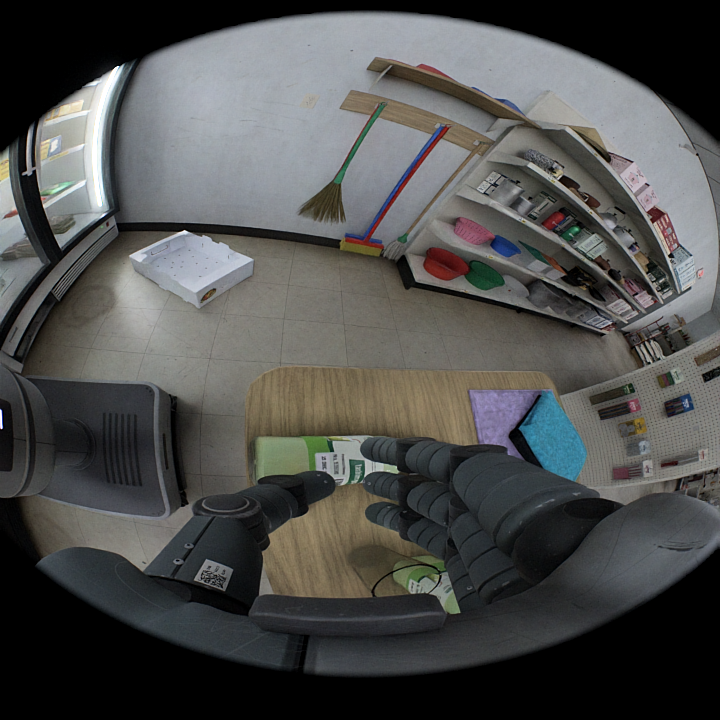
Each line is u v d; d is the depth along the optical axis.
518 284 2.059
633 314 2.437
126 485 0.386
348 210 1.399
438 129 0.748
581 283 2.006
